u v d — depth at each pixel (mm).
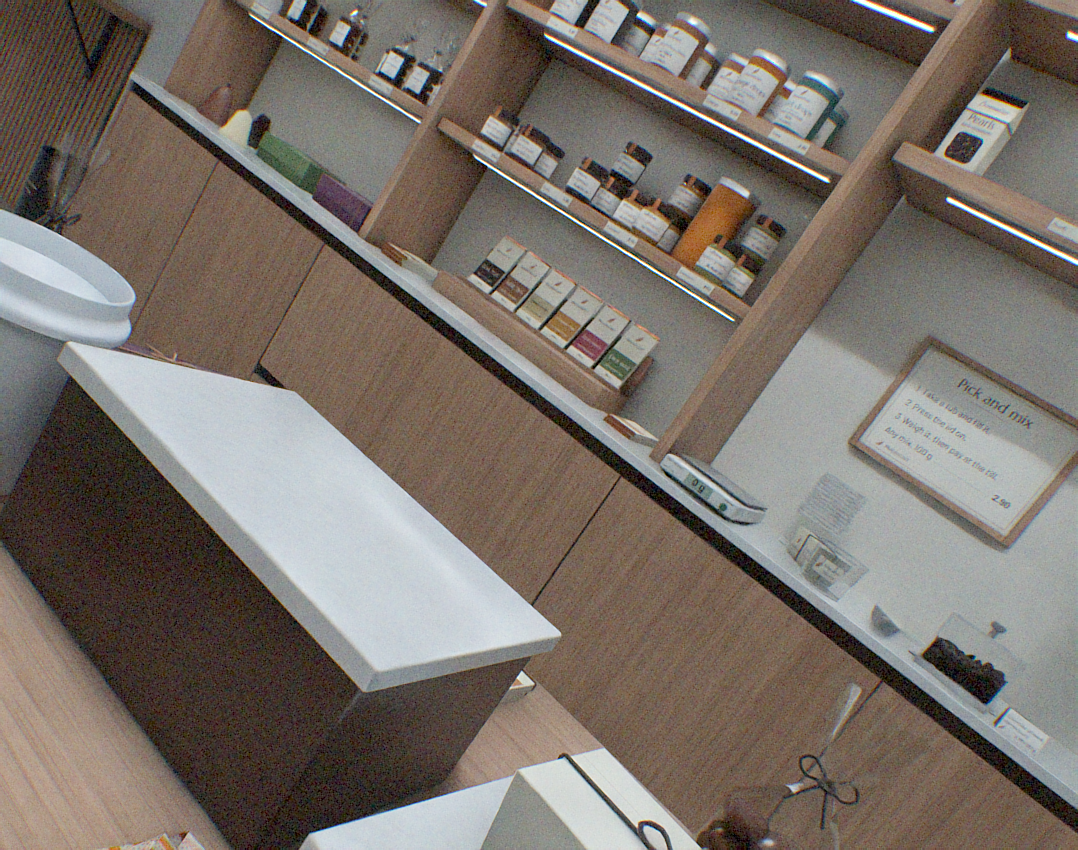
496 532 1954
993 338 1841
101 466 470
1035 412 1787
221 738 419
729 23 2180
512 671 519
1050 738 1714
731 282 2000
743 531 1746
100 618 464
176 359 808
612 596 1807
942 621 1848
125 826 389
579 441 1884
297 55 2914
